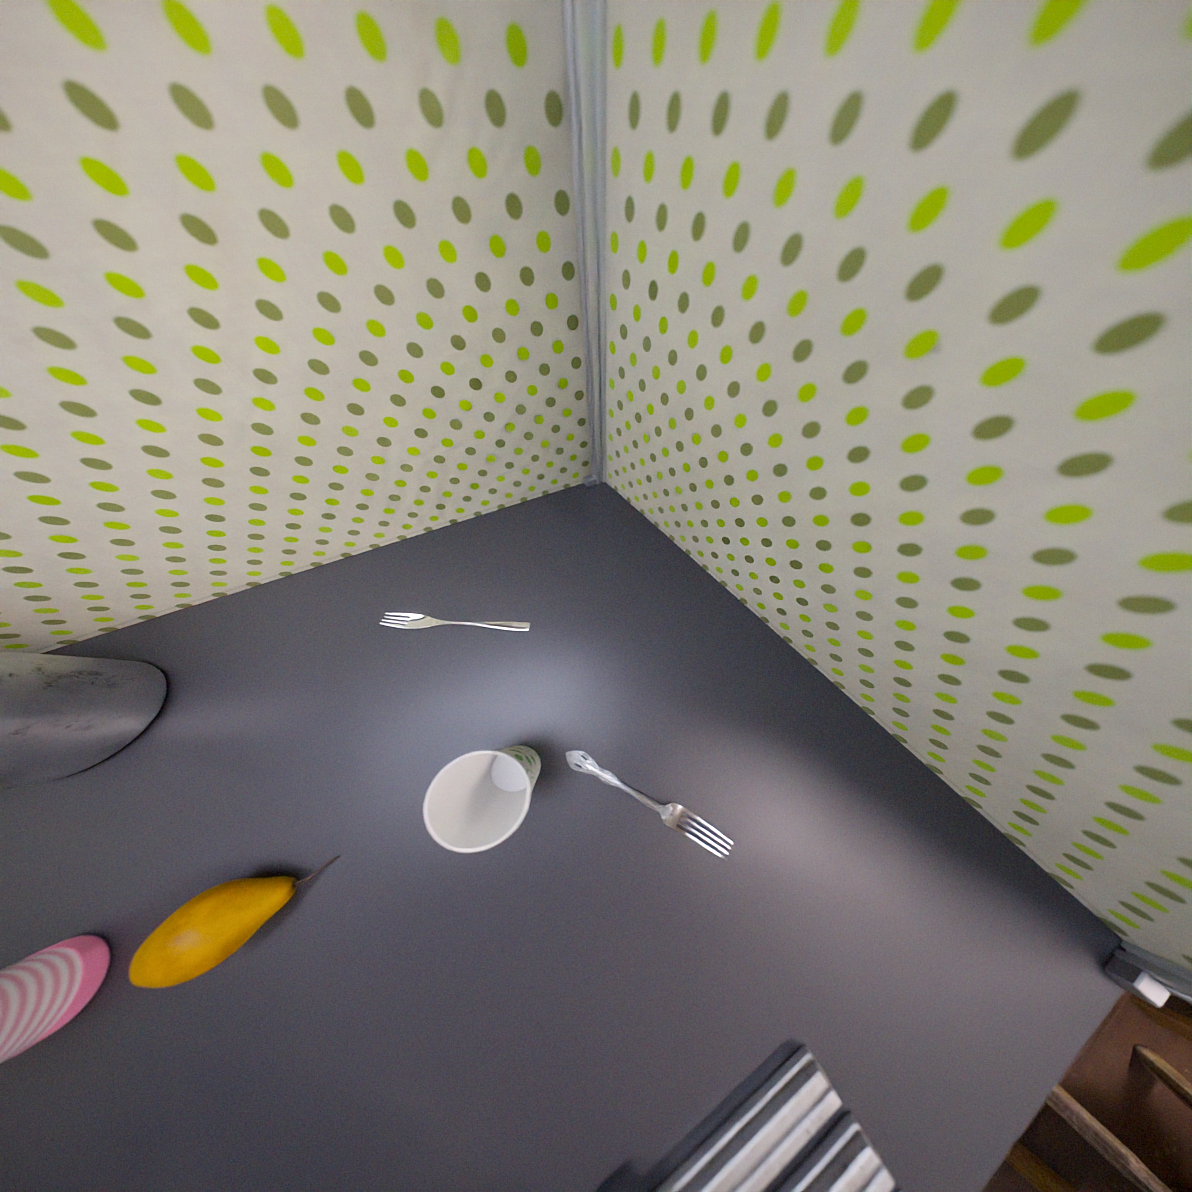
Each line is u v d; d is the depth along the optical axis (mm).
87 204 170
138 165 167
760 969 253
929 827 303
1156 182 97
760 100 152
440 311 274
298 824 300
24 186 160
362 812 306
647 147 203
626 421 406
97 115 153
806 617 347
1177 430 117
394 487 407
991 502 170
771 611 394
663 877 282
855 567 261
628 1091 221
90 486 273
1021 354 135
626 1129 213
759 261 191
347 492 384
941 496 186
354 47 166
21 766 275
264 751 334
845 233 155
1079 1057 712
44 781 304
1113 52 92
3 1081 221
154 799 310
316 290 233
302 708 357
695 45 159
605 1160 207
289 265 217
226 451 294
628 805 311
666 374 304
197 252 198
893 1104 219
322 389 285
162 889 275
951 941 262
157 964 213
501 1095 220
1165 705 162
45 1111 215
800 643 384
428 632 409
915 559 219
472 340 304
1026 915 271
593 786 319
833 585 291
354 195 205
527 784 232
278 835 296
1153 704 165
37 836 294
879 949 259
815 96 139
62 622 368
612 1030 235
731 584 433
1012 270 125
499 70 189
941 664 250
